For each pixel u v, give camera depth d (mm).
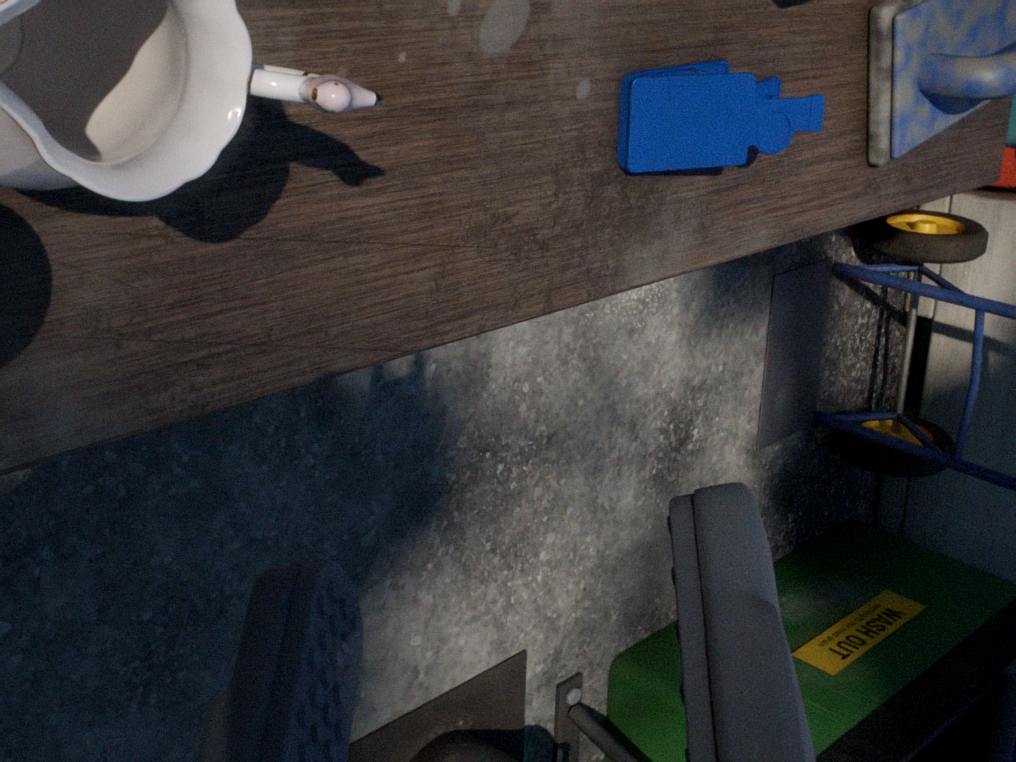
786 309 2420
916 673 2297
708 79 615
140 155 336
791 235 754
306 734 158
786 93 710
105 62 390
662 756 2271
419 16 509
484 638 2034
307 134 486
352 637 177
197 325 473
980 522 2812
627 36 602
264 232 484
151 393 467
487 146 556
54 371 437
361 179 510
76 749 1526
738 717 136
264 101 468
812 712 2177
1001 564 2832
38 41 389
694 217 679
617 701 2322
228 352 487
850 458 2601
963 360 2703
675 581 153
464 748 1975
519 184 576
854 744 2094
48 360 434
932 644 2388
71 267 431
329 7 477
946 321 2710
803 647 2358
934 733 2134
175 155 334
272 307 496
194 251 464
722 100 622
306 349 514
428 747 1981
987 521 2807
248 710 156
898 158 822
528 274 597
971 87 753
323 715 164
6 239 412
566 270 616
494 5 536
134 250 446
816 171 755
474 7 529
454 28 524
